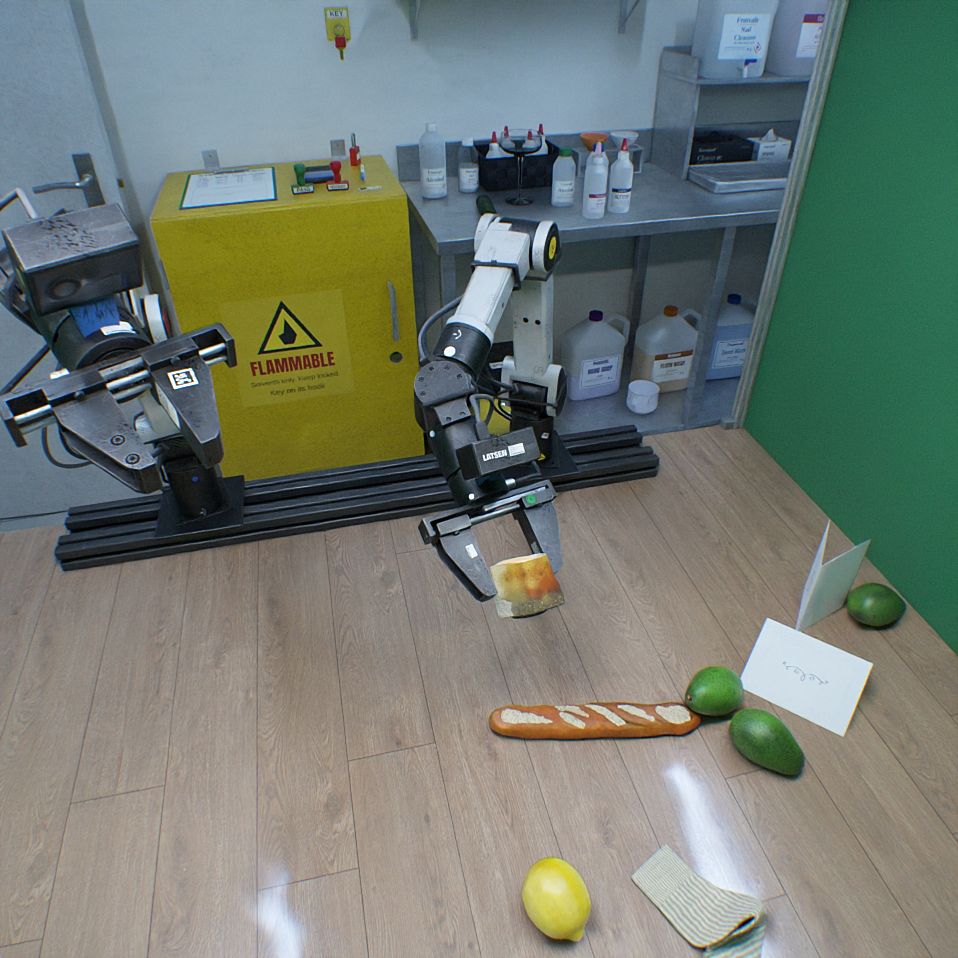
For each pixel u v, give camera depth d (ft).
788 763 2.473
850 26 2.978
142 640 3.076
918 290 2.870
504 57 6.305
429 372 2.428
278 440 6.422
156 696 2.845
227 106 5.981
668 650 3.008
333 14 5.756
